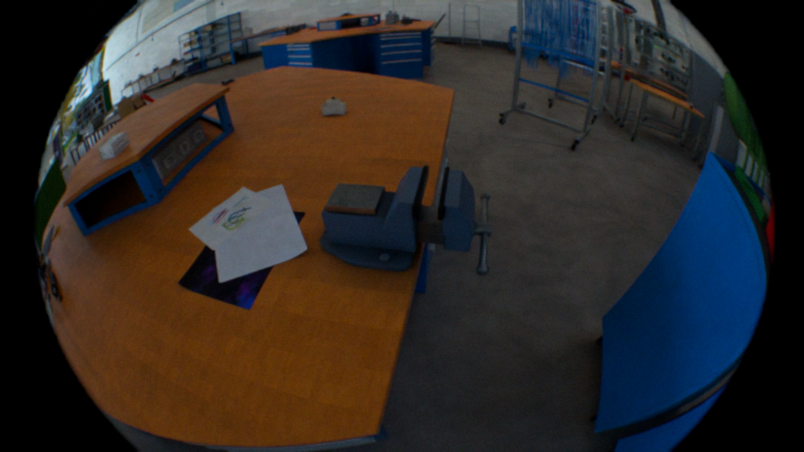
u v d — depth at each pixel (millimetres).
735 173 498
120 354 422
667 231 1822
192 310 547
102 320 480
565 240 1815
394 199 575
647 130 3197
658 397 548
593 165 2442
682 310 635
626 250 1722
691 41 3468
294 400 425
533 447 928
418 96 1304
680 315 638
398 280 609
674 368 549
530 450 918
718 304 440
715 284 484
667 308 733
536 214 1993
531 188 2194
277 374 460
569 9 1844
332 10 6245
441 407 1142
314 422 397
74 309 470
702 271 572
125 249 676
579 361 1233
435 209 621
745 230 356
